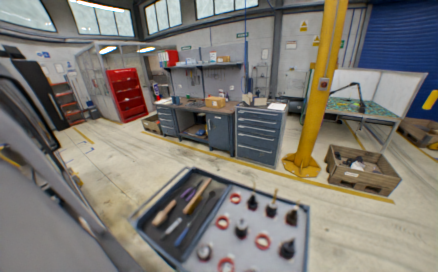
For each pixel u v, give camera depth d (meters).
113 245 0.534
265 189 1.800
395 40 2.605
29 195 0.285
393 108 2.115
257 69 4.538
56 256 0.215
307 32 3.460
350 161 1.975
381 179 1.438
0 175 0.257
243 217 0.660
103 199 1.636
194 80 2.813
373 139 2.759
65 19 3.666
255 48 4.273
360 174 1.543
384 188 1.457
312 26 3.345
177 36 5.371
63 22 3.641
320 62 1.449
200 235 0.566
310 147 1.912
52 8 3.387
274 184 1.869
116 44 3.611
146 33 6.057
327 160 2.077
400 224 1.162
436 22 2.244
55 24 3.500
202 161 2.395
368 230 1.172
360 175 1.547
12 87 2.973
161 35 5.501
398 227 1.141
